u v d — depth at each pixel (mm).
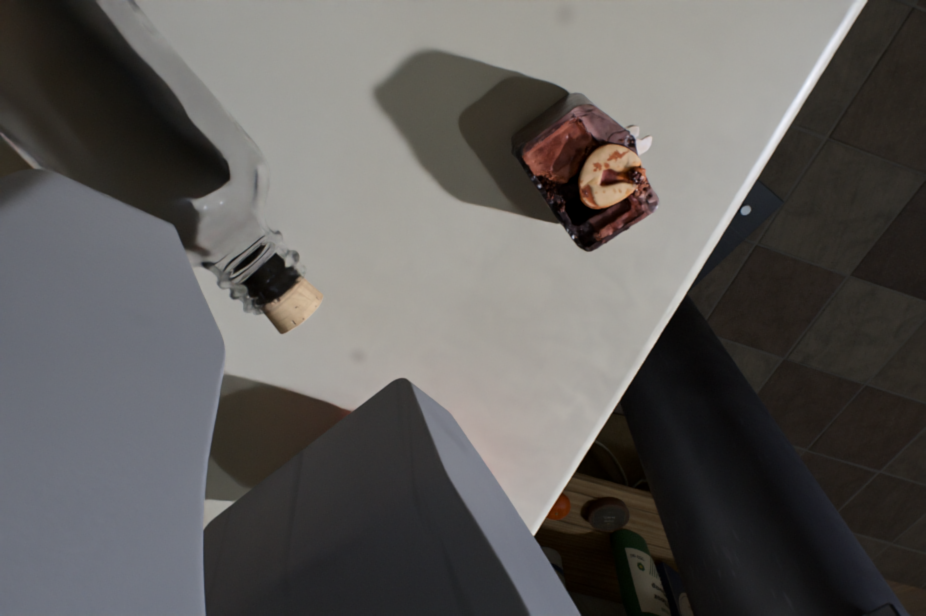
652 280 156
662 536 1021
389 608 72
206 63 133
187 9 127
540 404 181
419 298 163
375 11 125
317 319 169
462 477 78
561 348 169
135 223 62
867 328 1107
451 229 151
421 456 79
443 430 88
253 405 189
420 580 71
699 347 569
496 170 142
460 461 83
